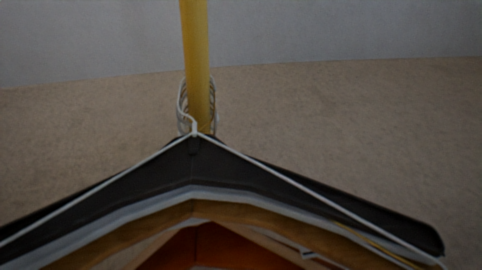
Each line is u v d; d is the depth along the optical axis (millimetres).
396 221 235
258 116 498
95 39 530
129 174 237
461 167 444
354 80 603
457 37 676
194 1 258
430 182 419
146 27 534
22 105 515
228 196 245
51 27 504
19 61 528
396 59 684
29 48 518
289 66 632
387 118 516
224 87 560
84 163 419
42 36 510
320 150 447
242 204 257
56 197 379
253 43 597
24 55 524
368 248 235
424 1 608
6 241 185
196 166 248
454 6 626
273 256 295
